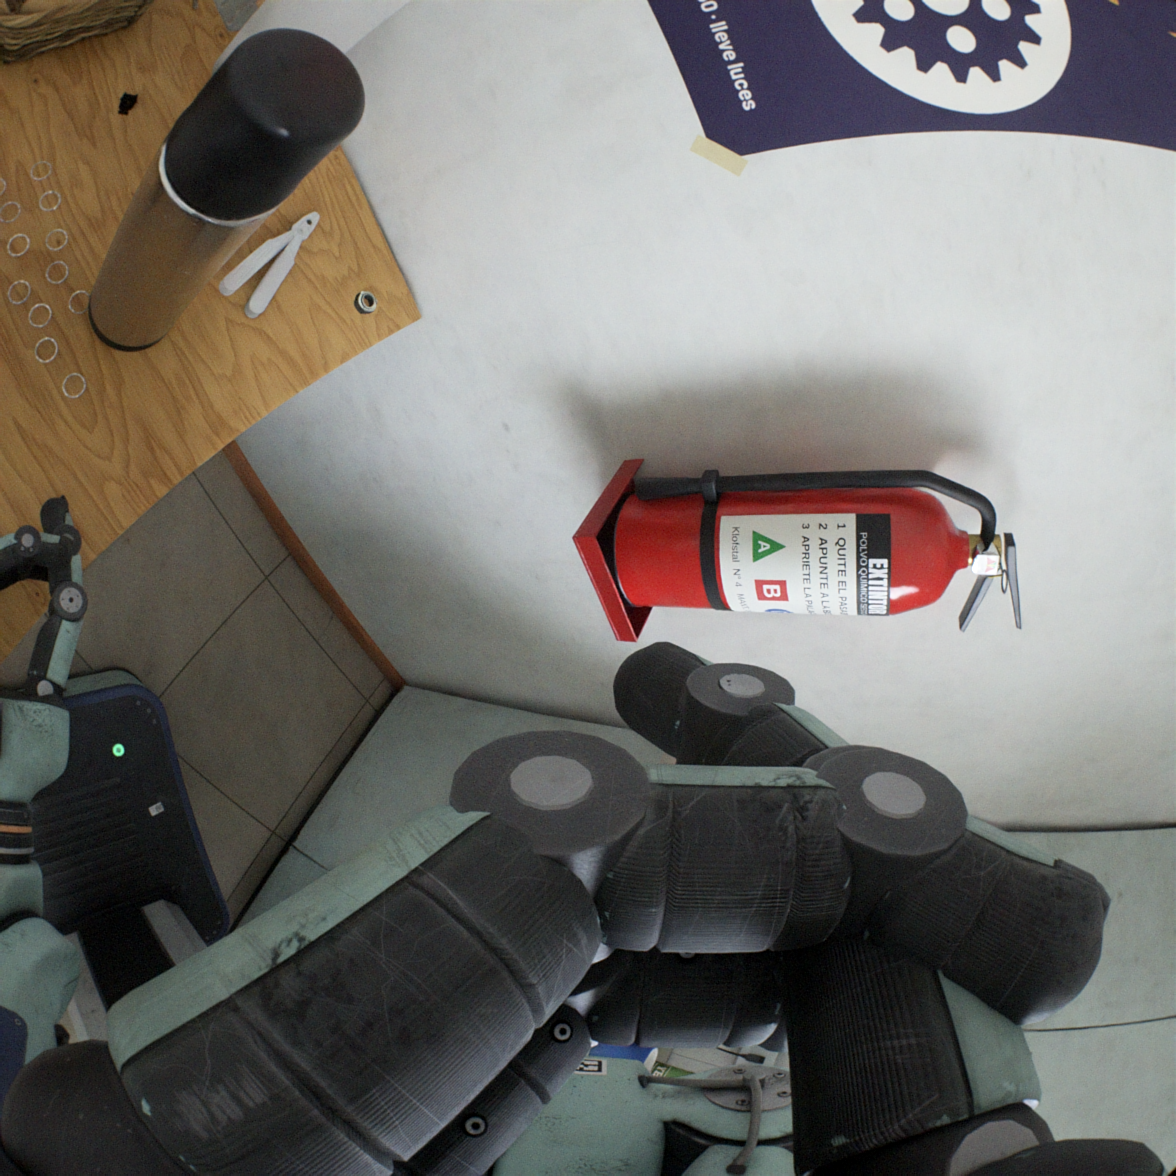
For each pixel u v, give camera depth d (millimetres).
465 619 1046
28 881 155
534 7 287
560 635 942
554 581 846
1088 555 410
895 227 327
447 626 1098
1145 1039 270
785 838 50
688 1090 235
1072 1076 321
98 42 157
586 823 52
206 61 263
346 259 472
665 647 131
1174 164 126
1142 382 273
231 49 251
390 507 899
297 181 189
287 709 1176
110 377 291
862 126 278
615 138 372
